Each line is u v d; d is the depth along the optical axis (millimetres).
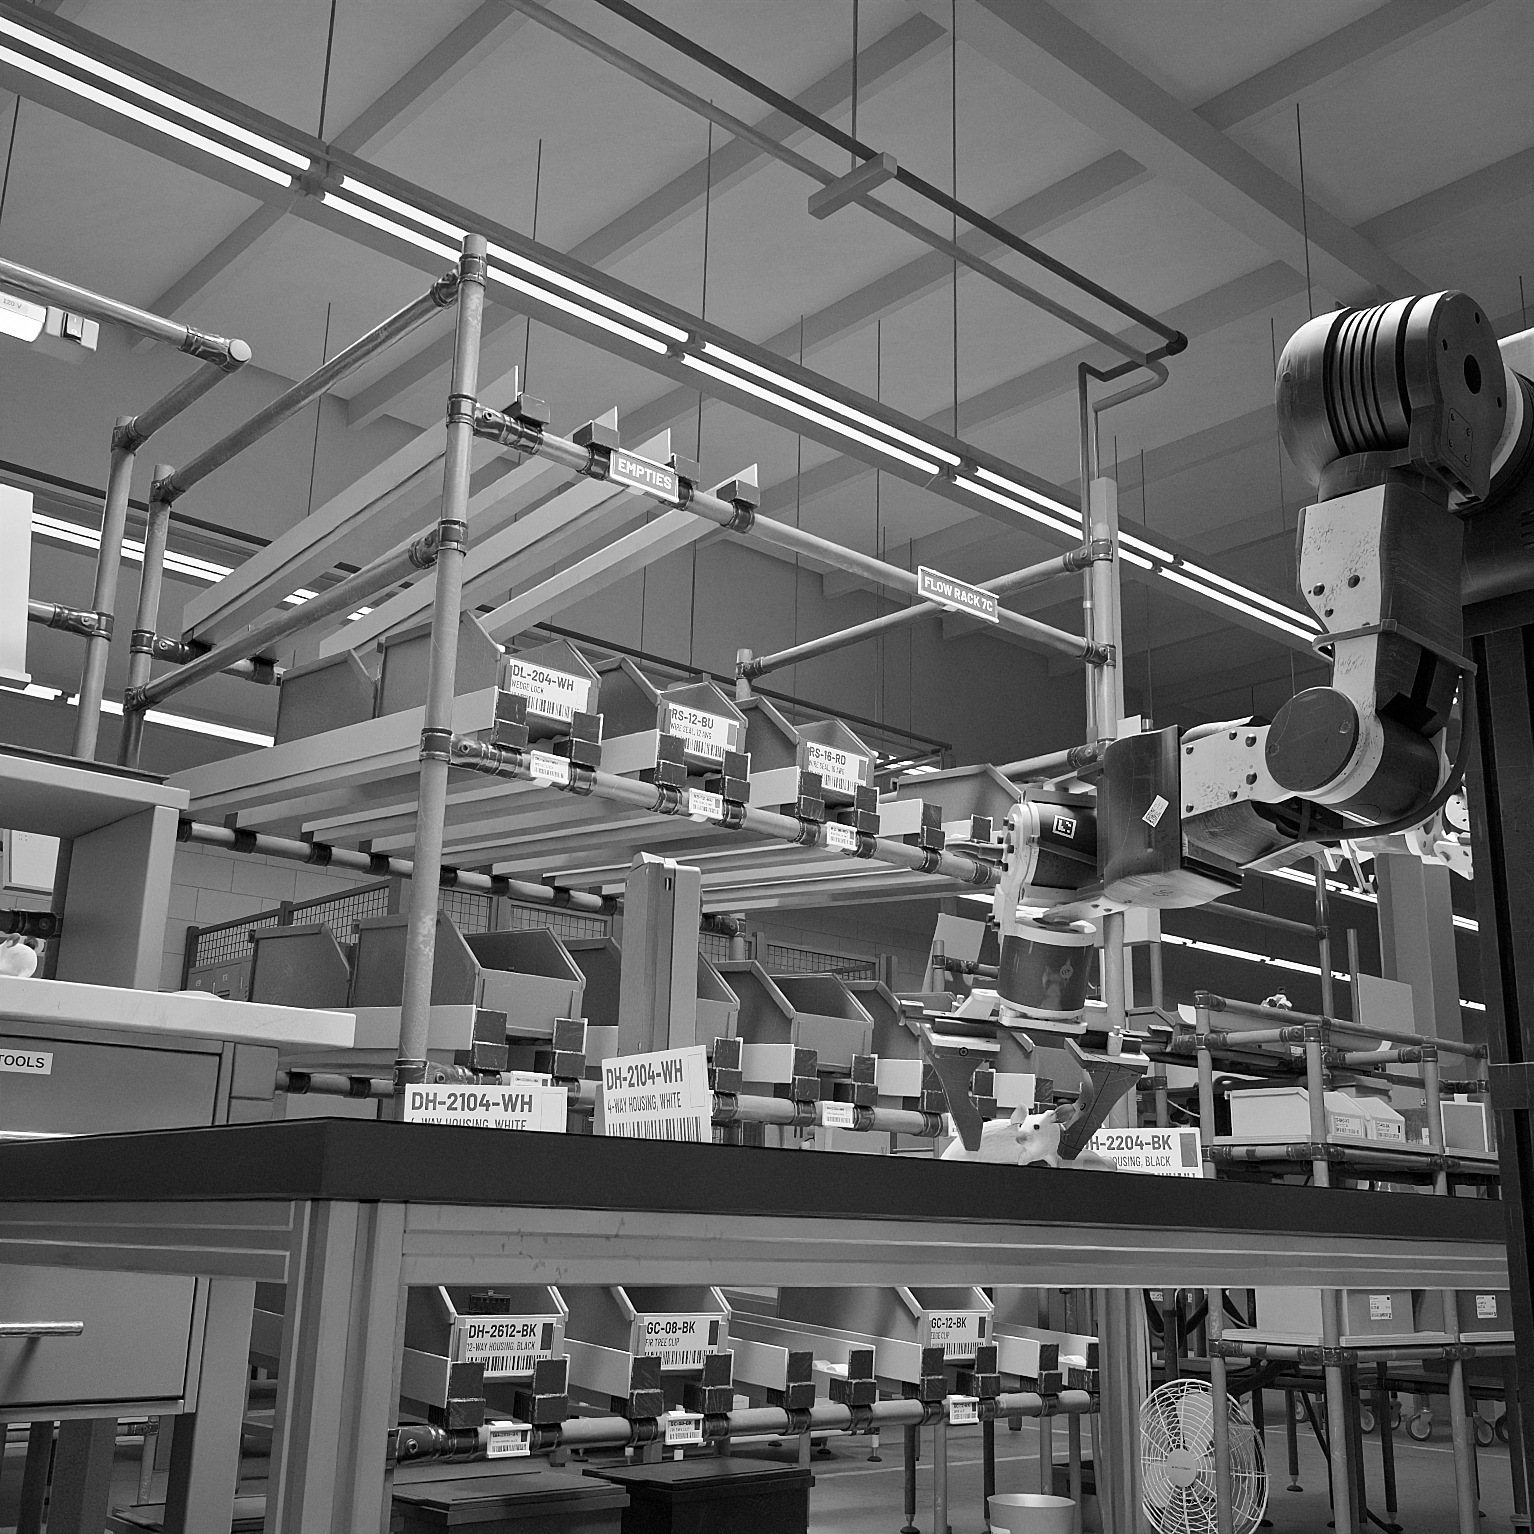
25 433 10109
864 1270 851
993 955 14918
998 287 9996
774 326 10479
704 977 2043
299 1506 647
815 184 9066
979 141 8683
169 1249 776
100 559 2320
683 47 3293
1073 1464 4183
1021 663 16060
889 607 14957
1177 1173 1371
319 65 8242
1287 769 900
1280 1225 1075
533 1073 1777
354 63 8221
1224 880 987
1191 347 10609
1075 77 7505
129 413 10566
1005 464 6114
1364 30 7735
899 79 8237
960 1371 2162
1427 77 8143
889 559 13774
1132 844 992
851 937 13799
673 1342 1848
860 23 7867
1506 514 998
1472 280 9817
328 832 2556
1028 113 8461
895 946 14120
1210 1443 3663
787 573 14182
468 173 9047
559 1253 746
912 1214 866
